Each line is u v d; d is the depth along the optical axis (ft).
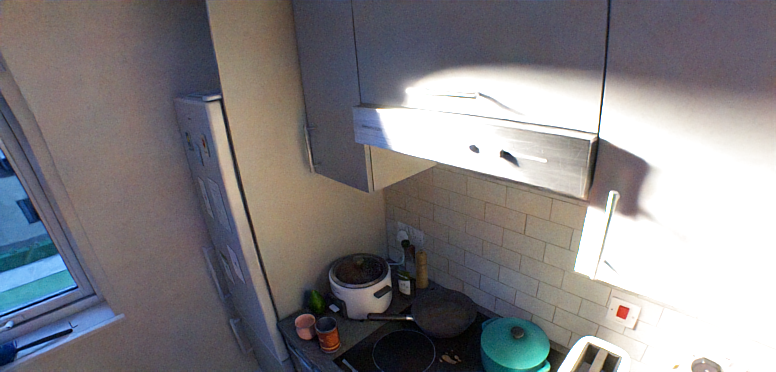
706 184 1.322
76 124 3.637
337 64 3.091
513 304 3.793
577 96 1.679
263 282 3.989
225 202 3.605
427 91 2.257
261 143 3.500
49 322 4.222
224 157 3.340
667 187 1.458
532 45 1.768
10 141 3.618
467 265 4.163
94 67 3.631
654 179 1.498
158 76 4.198
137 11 3.798
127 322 4.535
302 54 3.465
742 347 2.152
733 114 1.183
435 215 4.310
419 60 2.393
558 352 3.302
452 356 3.466
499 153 1.974
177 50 4.281
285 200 3.859
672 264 1.524
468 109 2.229
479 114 2.179
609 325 2.931
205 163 3.788
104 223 4.101
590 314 3.066
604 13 1.433
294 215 3.989
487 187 3.590
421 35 2.304
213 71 4.706
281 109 3.563
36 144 3.397
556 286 3.291
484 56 2.012
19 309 4.049
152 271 4.695
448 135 2.272
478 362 3.349
